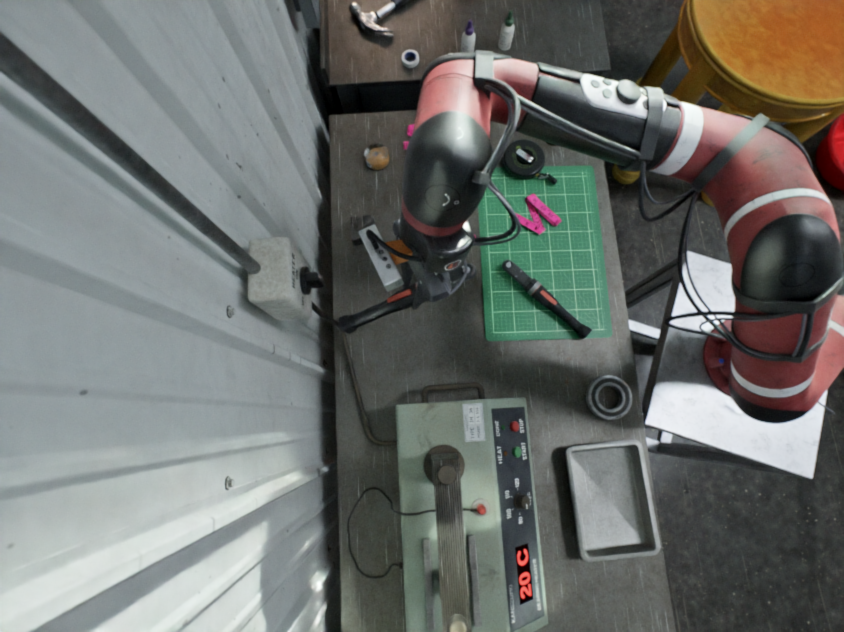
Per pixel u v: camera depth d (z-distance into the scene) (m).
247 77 0.782
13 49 0.274
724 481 1.876
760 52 1.421
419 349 1.129
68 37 0.376
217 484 0.580
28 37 0.333
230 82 0.696
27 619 0.285
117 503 0.395
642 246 2.085
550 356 1.123
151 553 0.405
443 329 1.138
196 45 0.600
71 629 0.341
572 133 0.555
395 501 1.057
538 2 1.285
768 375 0.681
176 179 0.520
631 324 1.871
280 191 0.938
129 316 0.427
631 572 1.023
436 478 0.796
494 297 1.151
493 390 1.108
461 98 0.512
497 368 1.118
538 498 1.057
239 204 0.714
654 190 2.140
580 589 1.017
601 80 0.568
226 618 0.581
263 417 0.760
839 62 1.410
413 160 0.497
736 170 0.580
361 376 1.116
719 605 1.783
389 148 1.240
